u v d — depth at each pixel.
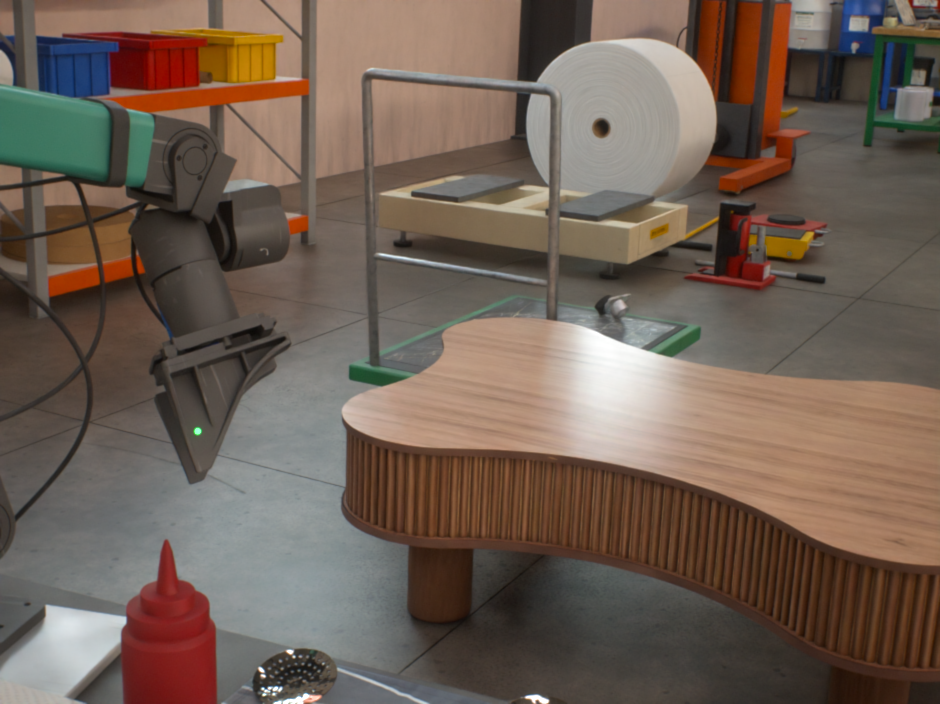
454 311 4.546
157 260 1.057
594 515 2.195
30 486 2.943
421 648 2.326
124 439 3.245
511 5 8.674
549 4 8.819
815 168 8.220
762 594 2.023
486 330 2.886
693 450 2.222
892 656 1.884
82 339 4.044
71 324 4.197
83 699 1.009
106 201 5.744
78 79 4.310
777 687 2.249
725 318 4.606
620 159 6.360
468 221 5.315
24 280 4.301
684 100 6.245
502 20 8.601
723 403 2.469
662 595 2.560
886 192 7.427
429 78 2.995
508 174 7.487
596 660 2.311
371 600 2.491
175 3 5.917
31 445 3.181
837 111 11.666
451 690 1.043
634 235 5.045
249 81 5.075
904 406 2.497
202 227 1.078
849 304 4.876
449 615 2.403
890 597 1.858
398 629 2.388
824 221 6.481
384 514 2.260
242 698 1.018
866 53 12.161
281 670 1.045
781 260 5.567
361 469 2.278
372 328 3.284
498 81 2.920
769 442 2.275
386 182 7.053
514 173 7.531
